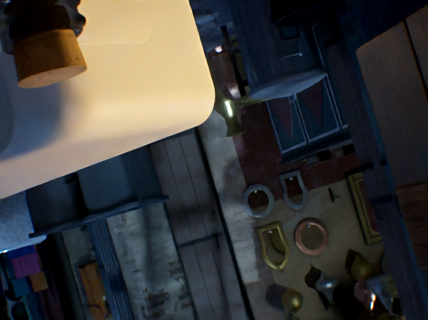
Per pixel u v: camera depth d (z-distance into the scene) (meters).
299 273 7.342
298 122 5.829
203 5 4.525
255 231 7.288
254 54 4.393
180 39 1.209
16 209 5.807
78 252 11.160
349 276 7.470
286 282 7.298
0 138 0.953
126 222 7.293
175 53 1.191
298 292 7.107
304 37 4.399
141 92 1.112
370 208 7.571
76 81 1.023
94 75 1.051
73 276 11.107
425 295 4.317
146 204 4.482
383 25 3.470
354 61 4.389
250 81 4.452
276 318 7.233
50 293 11.578
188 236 7.068
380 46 0.938
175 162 7.119
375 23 3.506
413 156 0.933
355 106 4.546
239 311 7.097
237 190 7.283
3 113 0.946
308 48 4.394
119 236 7.598
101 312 11.012
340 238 7.494
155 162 7.076
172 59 1.182
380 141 4.351
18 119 0.941
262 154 7.393
